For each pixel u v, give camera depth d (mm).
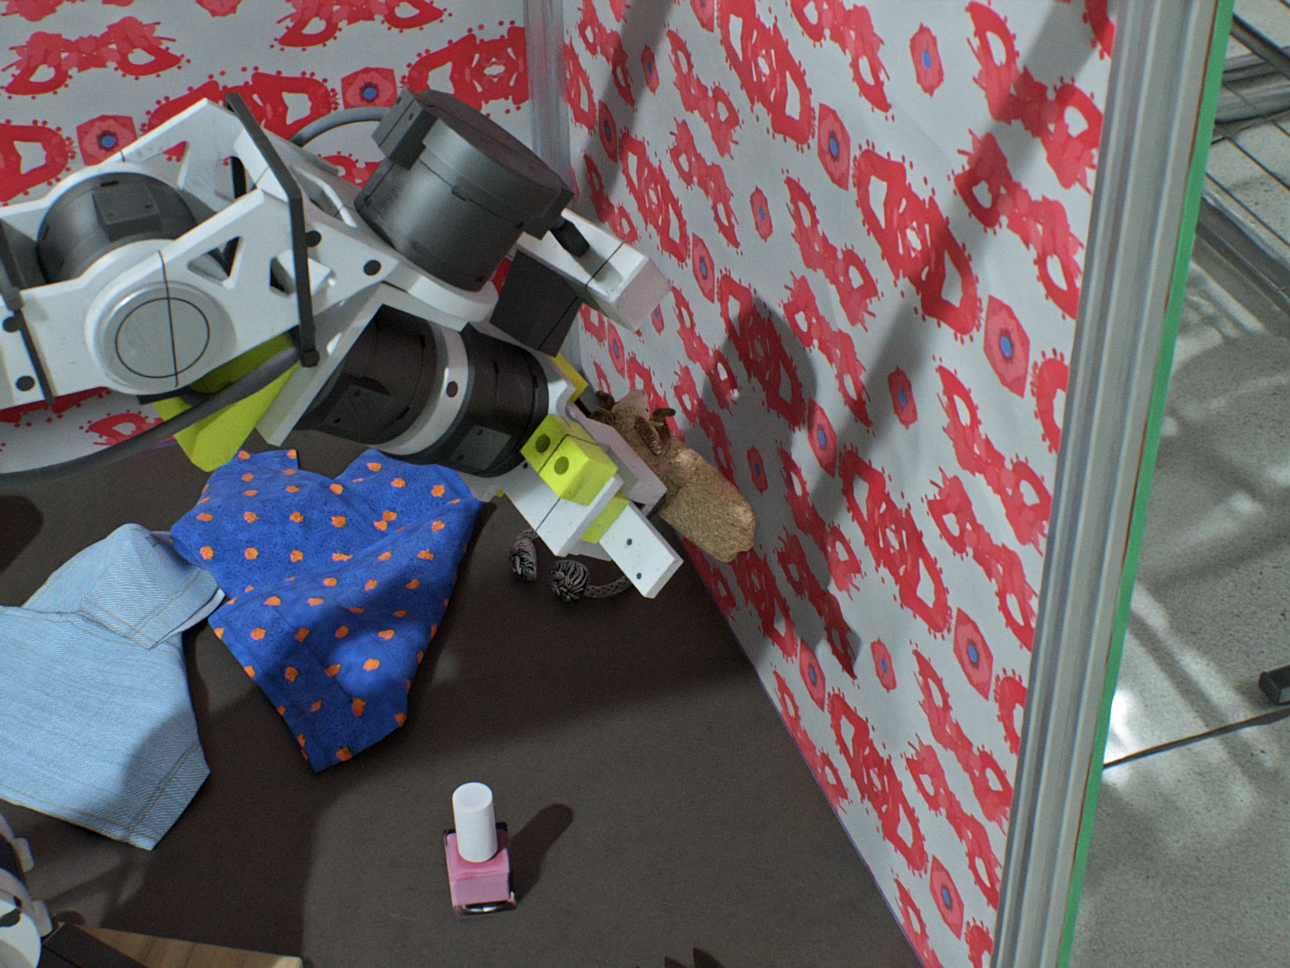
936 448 843
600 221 1269
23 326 678
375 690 1133
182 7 1179
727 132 1001
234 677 1184
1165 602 2542
